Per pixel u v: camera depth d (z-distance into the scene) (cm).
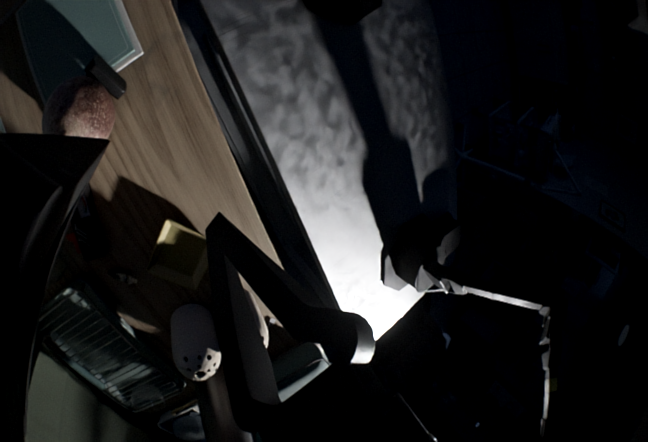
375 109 43.1
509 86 196.9
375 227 54.3
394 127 46.6
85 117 16.5
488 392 500.0
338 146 42.8
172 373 42.3
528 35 140.3
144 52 23.2
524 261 269.1
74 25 16.0
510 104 170.6
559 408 140.7
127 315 34.4
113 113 21.3
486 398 303.9
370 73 39.9
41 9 11.9
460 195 185.7
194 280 36.6
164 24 22.8
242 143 96.3
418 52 42.2
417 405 229.7
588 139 137.4
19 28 11.0
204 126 30.3
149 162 28.8
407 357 172.3
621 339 76.0
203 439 49.0
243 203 36.8
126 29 20.2
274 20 30.2
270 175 99.5
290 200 44.3
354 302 61.3
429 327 181.2
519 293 37.1
